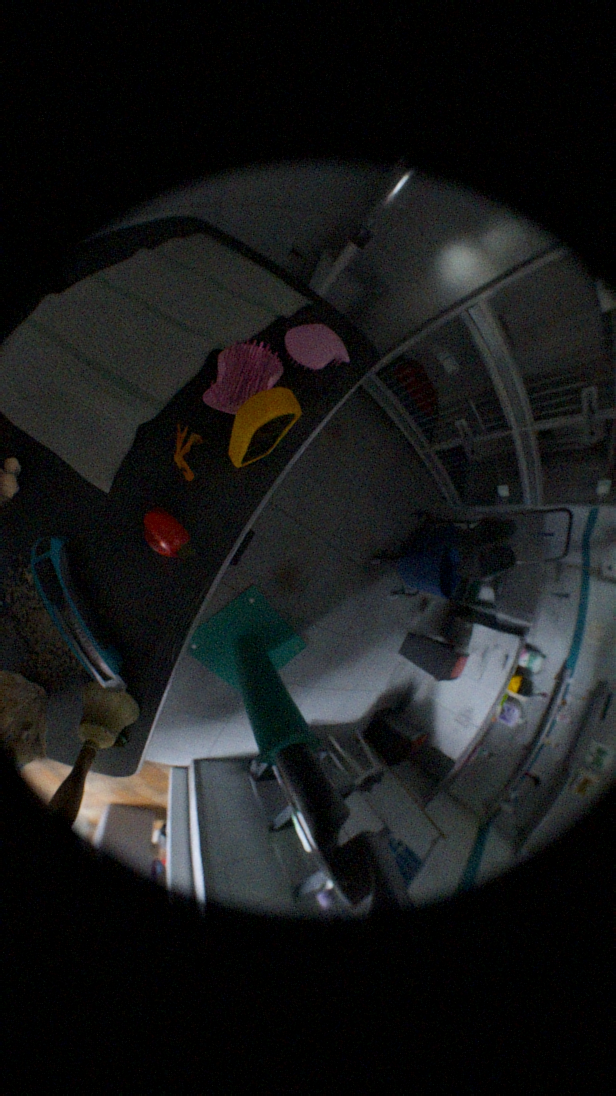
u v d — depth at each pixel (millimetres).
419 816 531
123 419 112
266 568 839
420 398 986
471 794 630
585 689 526
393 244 332
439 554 844
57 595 82
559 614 1047
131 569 143
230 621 752
